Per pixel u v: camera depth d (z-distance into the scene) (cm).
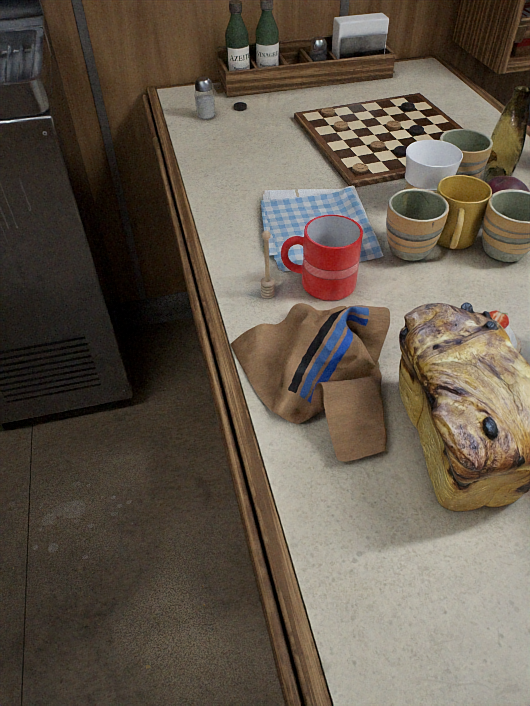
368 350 72.0
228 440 67.3
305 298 83.4
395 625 52.4
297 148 114.2
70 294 129.2
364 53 133.9
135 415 162.6
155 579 130.6
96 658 119.5
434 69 140.6
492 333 58.0
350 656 50.7
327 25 136.5
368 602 53.9
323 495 61.6
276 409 68.1
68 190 111.7
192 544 136.2
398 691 48.8
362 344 69.3
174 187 104.9
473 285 84.9
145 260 171.4
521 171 107.0
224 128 120.6
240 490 62.8
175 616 125.0
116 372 150.3
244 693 114.7
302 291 84.5
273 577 55.9
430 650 51.0
